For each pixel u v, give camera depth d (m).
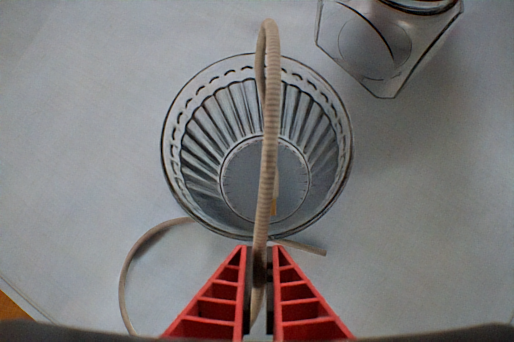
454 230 0.257
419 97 0.277
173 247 0.271
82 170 0.286
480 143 0.267
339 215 0.266
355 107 0.279
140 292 0.266
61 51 0.307
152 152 0.284
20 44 0.313
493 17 0.285
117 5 0.311
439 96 0.276
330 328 0.105
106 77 0.298
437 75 0.279
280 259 0.142
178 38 0.300
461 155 0.266
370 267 0.258
